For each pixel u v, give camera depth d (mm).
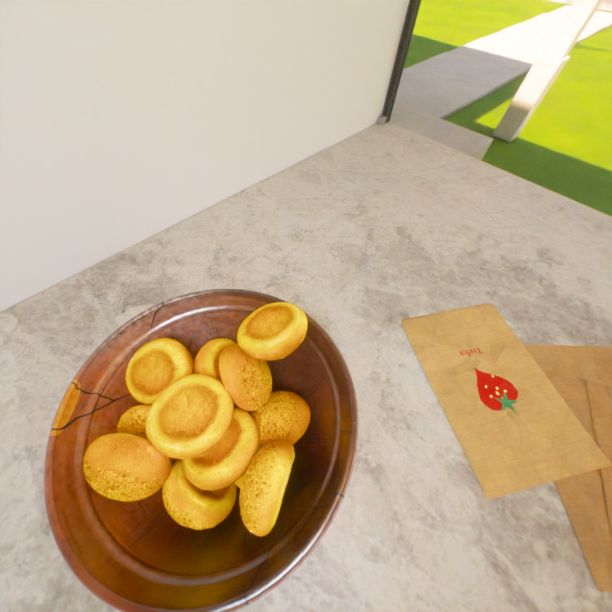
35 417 363
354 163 687
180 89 421
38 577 280
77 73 338
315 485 242
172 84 411
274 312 288
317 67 555
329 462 244
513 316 447
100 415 275
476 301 463
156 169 472
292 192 623
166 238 543
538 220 573
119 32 340
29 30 295
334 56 566
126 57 359
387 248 529
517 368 397
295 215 581
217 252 523
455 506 312
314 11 481
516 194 620
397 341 423
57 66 324
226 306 331
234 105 492
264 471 212
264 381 279
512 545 294
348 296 468
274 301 313
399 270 500
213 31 403
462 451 342
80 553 199
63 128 361
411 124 2356
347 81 630
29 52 304
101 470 212
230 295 323
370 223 568
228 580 200
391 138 753
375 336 427
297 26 478
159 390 279
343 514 308
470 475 328
